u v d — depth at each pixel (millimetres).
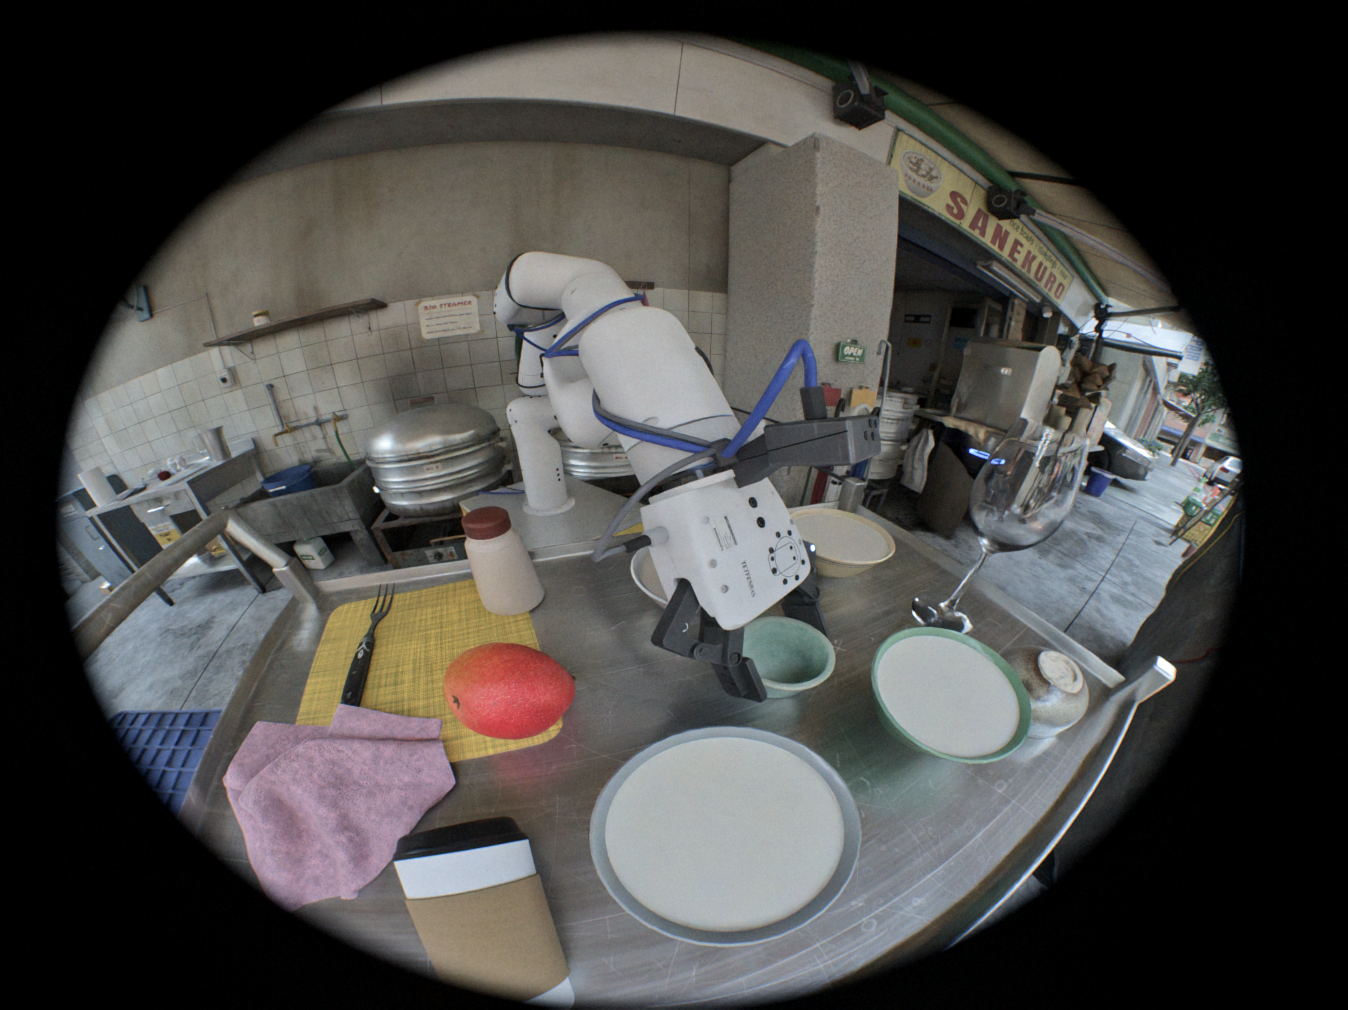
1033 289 1944
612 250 1426
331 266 1010
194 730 308
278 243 814
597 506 845
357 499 1359
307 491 1215
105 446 811
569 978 57
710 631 213
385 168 791
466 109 597
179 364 885
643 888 86
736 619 189
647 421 194
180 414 1017
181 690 659
